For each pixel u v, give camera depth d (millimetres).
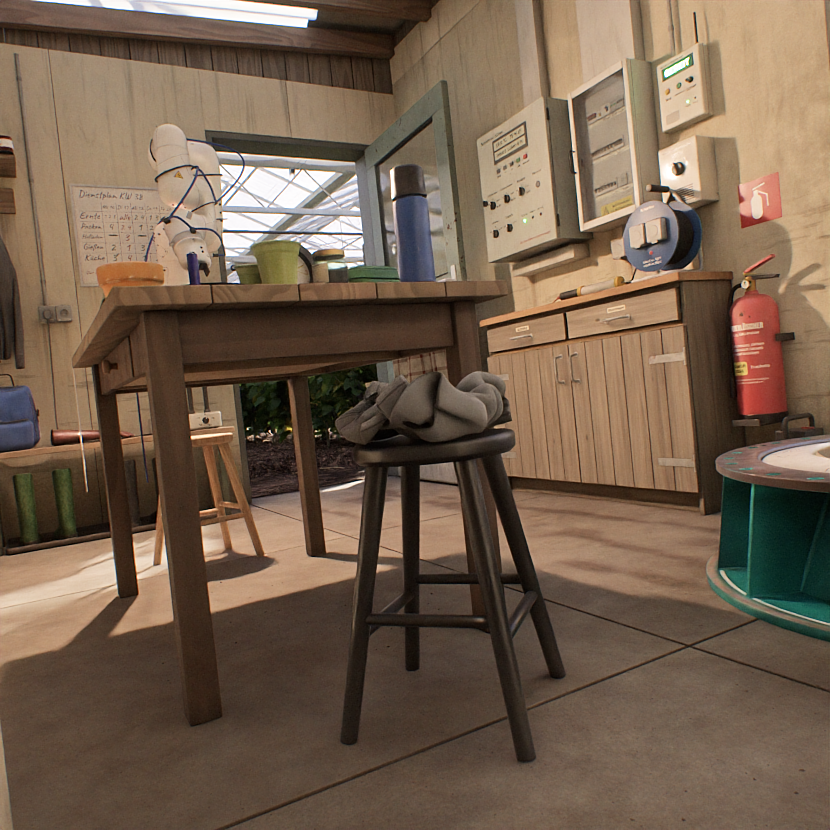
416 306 1426
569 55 3078
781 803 817
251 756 1057
